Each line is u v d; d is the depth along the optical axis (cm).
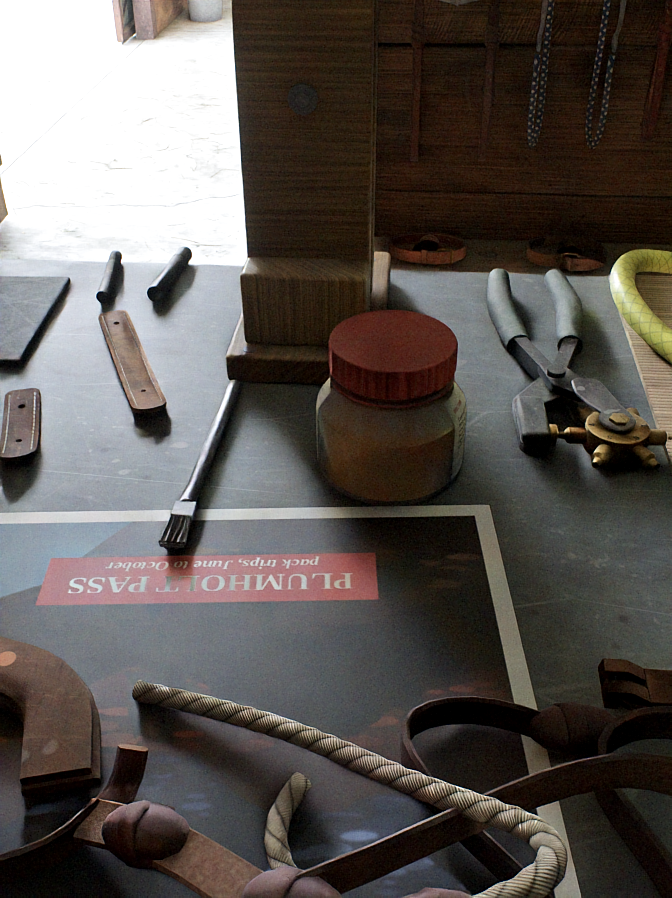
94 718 40.0
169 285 73.2
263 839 36.0
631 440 53.7
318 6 53.5
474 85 183.1
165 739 39.7
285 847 34.7
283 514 51.6
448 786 32.4
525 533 50.3
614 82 180.5
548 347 66.3
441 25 177.4
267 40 54.6
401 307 71.4
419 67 173.4
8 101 453.2
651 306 70.3
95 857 35.4
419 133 189.3
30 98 457.0
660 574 47.7
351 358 48.7
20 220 333.7
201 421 59.2
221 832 36.2
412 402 49.0
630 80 180.0
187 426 58.7
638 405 60.2
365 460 50.5
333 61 54.9
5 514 51.7
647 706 40.6
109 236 321.7
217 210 339.7
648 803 37.2
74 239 319.9
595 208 194.8
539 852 27.3
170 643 44.0
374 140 62.0
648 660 43.1
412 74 174.7
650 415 59.3
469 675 42.3
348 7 53.4
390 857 31.1
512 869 33.1
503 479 54.1
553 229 198.2
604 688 40.8
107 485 54.0
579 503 52.3
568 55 178.4
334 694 41.5
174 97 456.4
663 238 197.3
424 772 36.2
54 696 40.3
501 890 25.8
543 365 60.7
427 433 50.8
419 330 51.0
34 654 42.3
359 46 54.3
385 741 39.5
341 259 61.9
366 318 52.2
